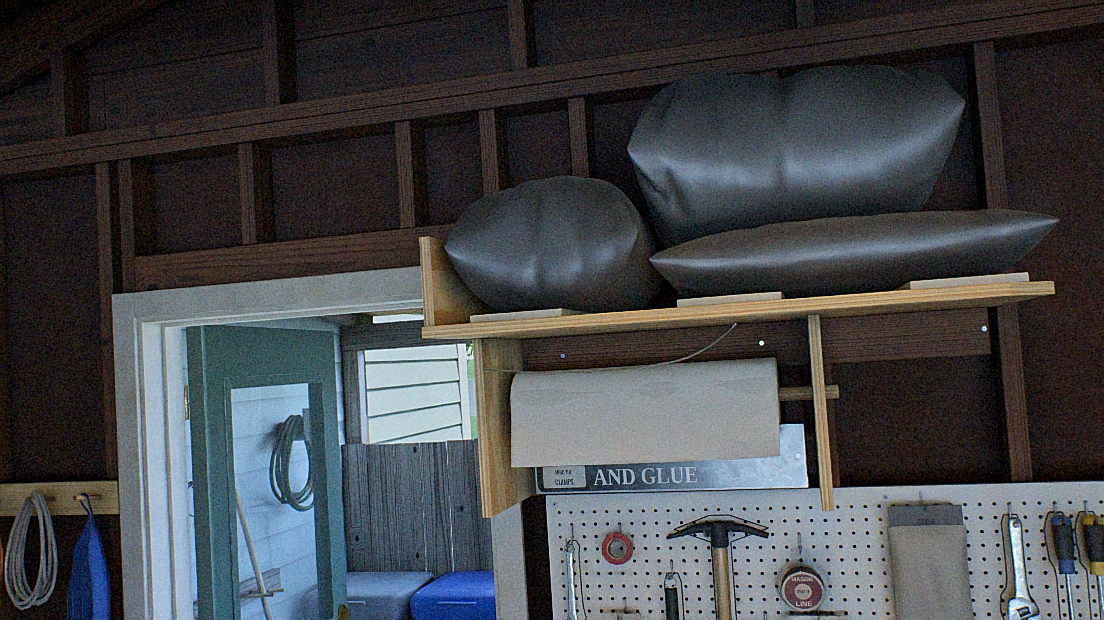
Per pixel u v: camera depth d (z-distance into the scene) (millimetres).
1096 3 1754
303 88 2298
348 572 4680
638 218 1638
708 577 1880
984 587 1747
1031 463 1768
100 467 2414
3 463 2456
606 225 1531
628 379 1755
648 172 1576
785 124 1552
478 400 1729
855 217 1484
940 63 1916
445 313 1606
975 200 1890
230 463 2506
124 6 2372
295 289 2156
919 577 1706
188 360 2423
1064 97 1854
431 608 4091
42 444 2464
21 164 2389
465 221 1601
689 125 1575
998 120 1802
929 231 1419
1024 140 1870
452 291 1646
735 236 1501
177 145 2269
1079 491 1711
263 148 2279
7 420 2479
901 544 1730
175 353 2391
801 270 1472
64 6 2420
